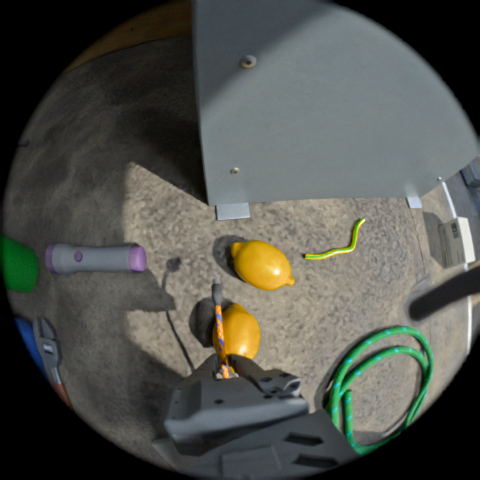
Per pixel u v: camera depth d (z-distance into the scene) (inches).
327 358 9.48
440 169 8.78
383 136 6.55
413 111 5.00
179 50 15.76
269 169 8.46
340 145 7.18
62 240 9.63
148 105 12.91
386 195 12.14
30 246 9.11
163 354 8.81
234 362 5.75
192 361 8.89
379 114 5.44
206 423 2.61
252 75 4.19
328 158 8.00
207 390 3.30
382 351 9.48
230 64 3.80
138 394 7.92
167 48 15.90
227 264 10.39
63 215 10.04
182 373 8.64
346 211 11.89
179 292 9.77
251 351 7.70
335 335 9.86
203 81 4.17
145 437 7.00
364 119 5.76
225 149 6.93
